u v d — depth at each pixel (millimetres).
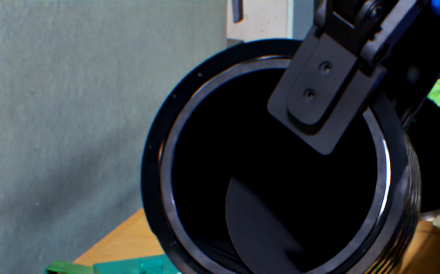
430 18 518
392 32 445
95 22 1068
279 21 3010
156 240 971
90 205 1119
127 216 1199
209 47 1324
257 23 3029
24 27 955
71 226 1090
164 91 1233
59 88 1028
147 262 851
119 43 1120
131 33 1140
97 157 1117
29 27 962
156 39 1194
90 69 1075
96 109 1099
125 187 1184
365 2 427
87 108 1082
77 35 1041
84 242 1120
